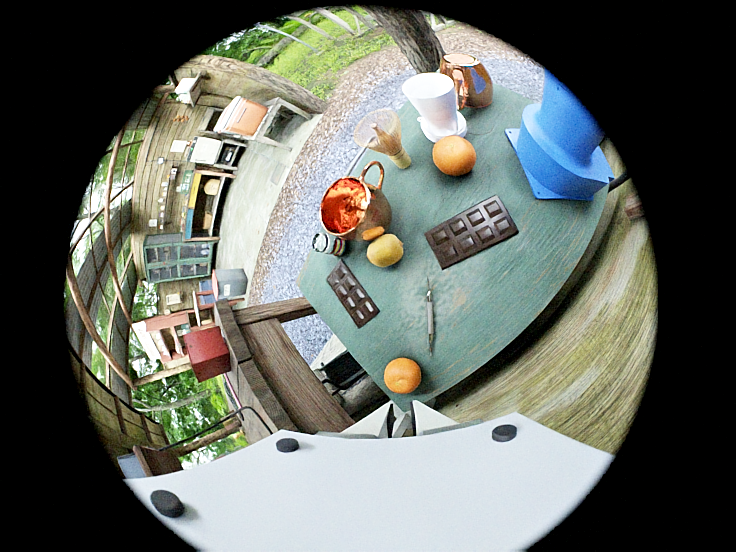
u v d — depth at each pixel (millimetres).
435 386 277
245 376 273
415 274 270
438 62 157
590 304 116
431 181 224
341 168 1004
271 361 354
